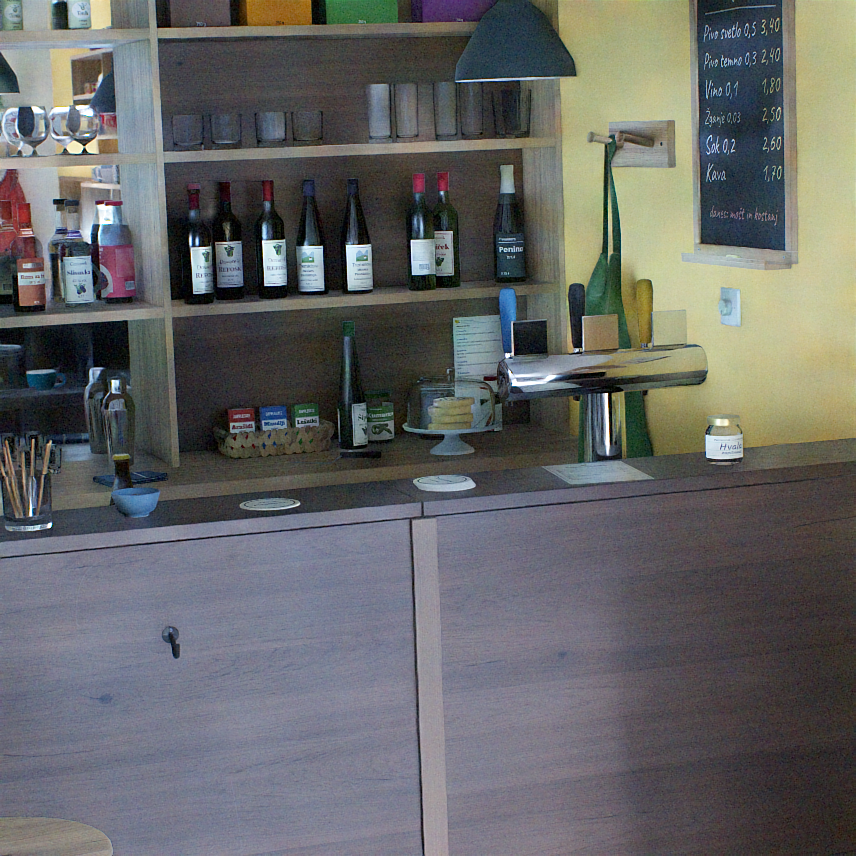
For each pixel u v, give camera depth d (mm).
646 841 3824
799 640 3878
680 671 3807
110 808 3499
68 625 3442
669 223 5112
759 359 4737
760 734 3874
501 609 3682
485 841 3723
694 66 4881
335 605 3584
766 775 3888
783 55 4491
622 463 3928
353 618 3597
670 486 3756
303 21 5518
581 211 5602
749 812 3885
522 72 3825
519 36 3844
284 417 5619
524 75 3825
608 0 5341
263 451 5552
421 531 3609
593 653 3748
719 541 3802
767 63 4573
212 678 3530
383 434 5691
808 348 4527
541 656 3717
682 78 4987
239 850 3579
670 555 3774
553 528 3696
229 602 3524
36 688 3437
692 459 3949
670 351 4045
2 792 3439
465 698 3680
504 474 3858
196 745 3534
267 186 5520
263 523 3524
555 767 3750
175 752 3524
